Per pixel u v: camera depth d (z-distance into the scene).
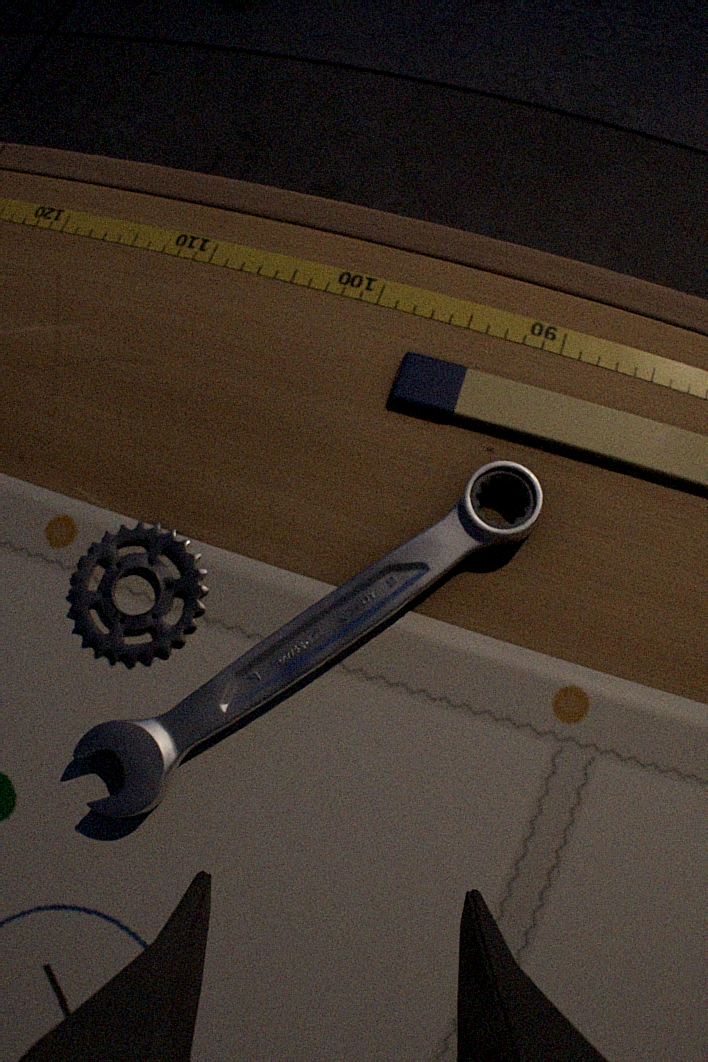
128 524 0.444
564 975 0.355
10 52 1.670
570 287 0.457
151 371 0.470
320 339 0.464
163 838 0.396
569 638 0.403
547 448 0.431
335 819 0.390
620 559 0.411
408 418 0.445
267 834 0.391
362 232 0.482
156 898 0.387
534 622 0.407
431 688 0.403
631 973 0.351
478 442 0.437
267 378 0.460
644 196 1.379
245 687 0.403
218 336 0.471
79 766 0.410
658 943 0.354
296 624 0.407
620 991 0.349
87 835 0.399
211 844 0.392
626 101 1.446
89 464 0.458
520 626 0.407
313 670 0.405
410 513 0.430
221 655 0.419
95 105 1.579
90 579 0.438
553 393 0.433
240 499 0.442
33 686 0.425
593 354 0.443
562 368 0.443
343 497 0.436
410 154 1.453
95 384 0.472
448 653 0.407
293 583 0.424
